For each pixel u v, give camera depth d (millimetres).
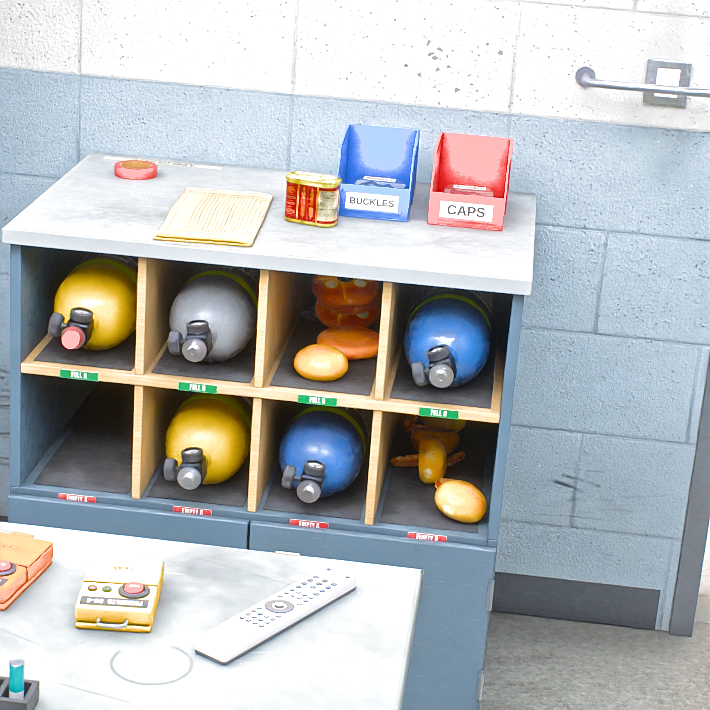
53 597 1944
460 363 3031
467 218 3184
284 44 3442
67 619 1899
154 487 3196
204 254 2955
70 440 3376
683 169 3436
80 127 3548
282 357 3197
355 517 3134
